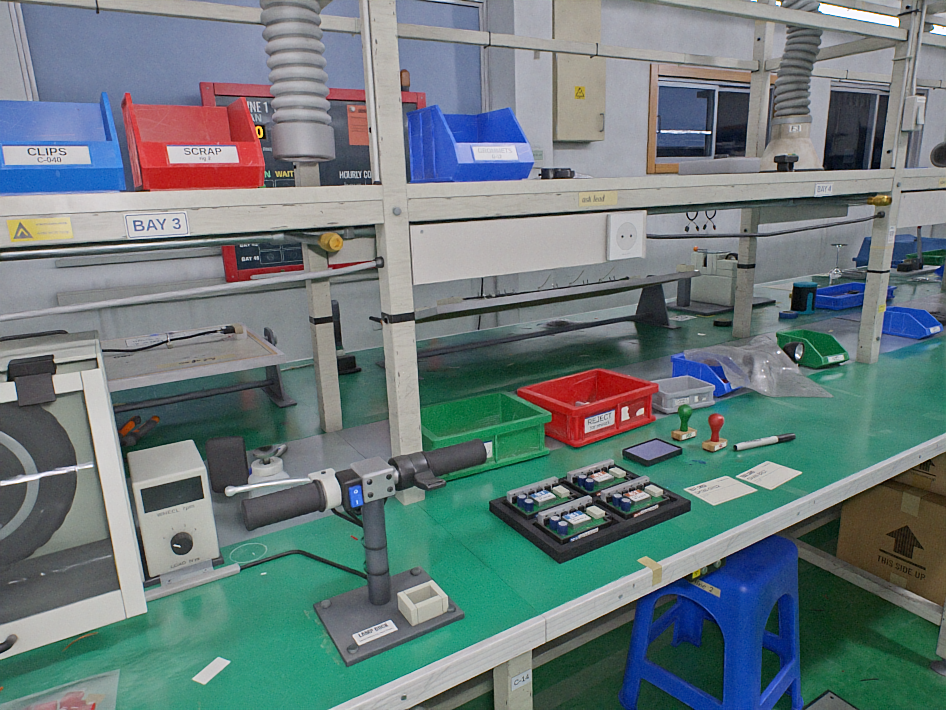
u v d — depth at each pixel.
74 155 0.744
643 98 4.689
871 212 6.566
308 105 0.893
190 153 0.807
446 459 0.768
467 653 0.702
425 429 1.137
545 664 1.778
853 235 6.482
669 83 4.836
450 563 0.874
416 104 3.691
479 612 0.770
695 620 1.811
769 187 1.357
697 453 1.197
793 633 1.529
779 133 1.623
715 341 2.028
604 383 1.458
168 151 0.795
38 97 2.927
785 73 1.597
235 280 3.364
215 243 1.006
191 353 1.449
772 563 1.426
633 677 1.591
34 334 1.537
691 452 1.203
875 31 1.449
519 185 1.030
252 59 3.363
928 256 3.528
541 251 1.078
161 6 1.072
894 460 1.139
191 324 3.401
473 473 1.135
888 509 2.018
